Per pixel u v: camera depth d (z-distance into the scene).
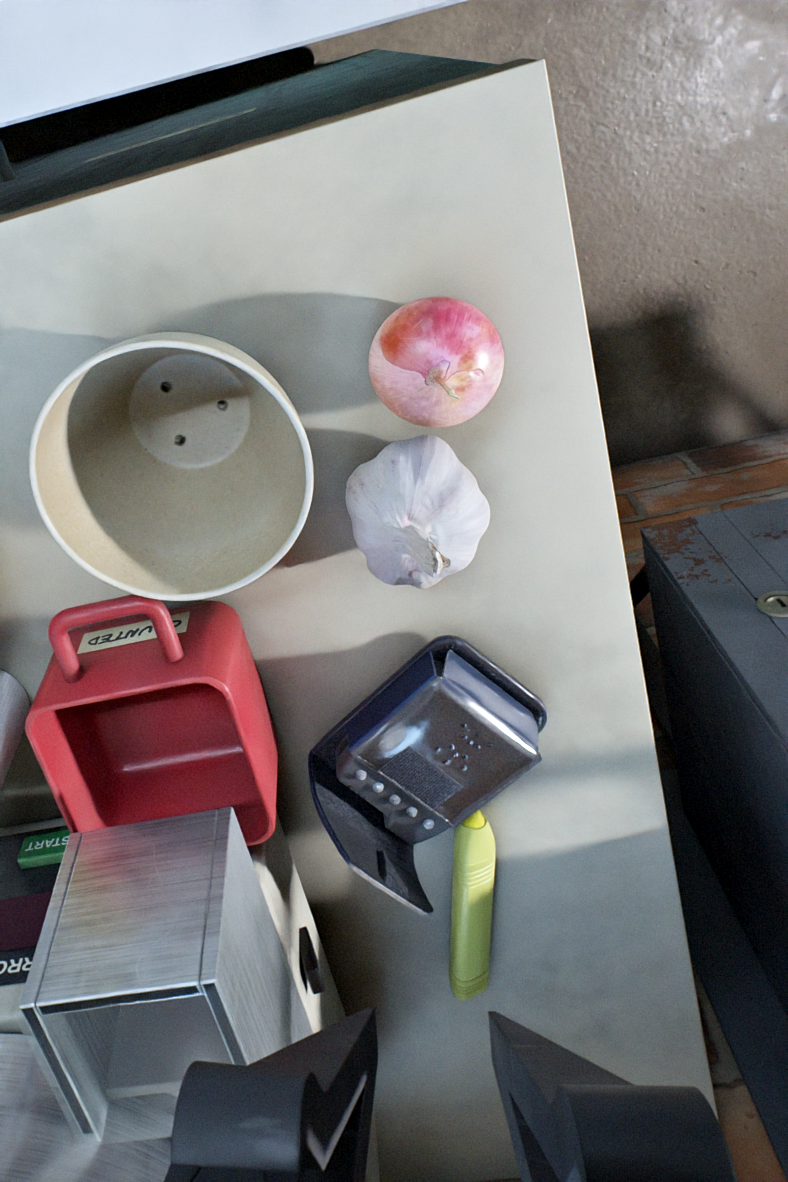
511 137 0.352
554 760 0.456
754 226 1.206
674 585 0.641
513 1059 0.182
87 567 0.357
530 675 0.440
